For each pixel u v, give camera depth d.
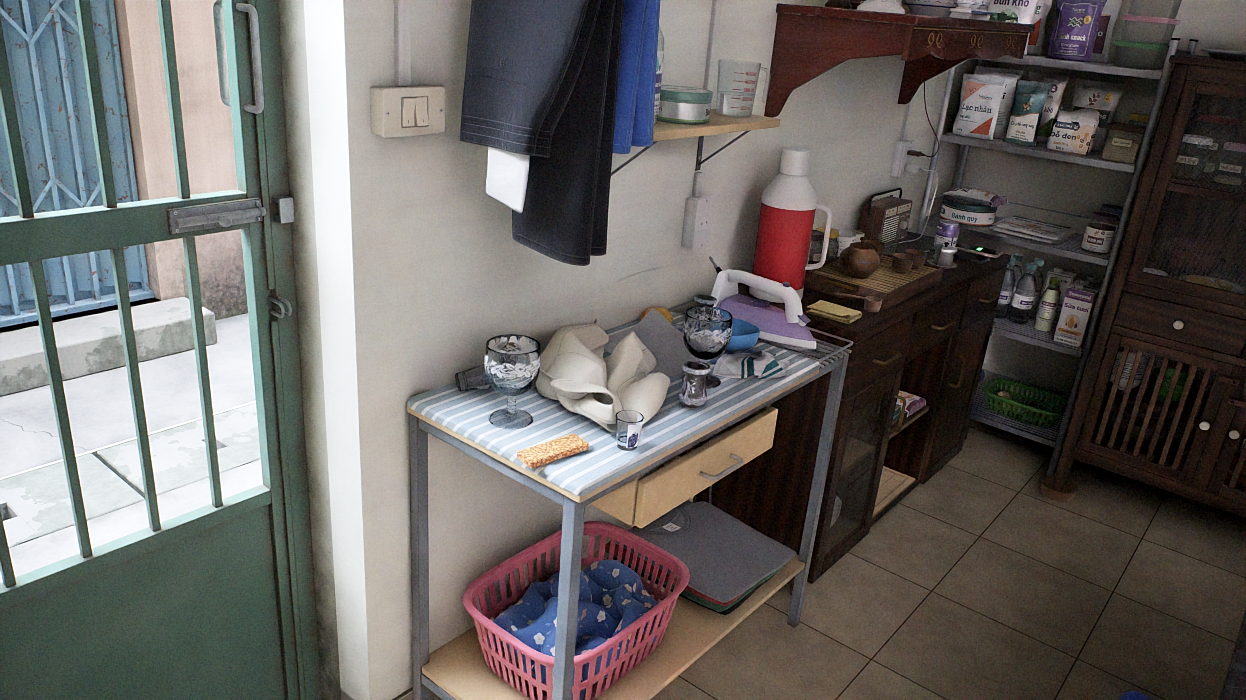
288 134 1.513
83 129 3.574
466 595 1.819
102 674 1.571
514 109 1.350
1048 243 3.094
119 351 3.535
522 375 1.511
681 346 1.971
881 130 2.912
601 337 1.763
